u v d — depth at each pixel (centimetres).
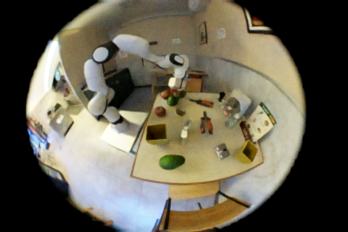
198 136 36.0
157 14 68.9
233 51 36.7
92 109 32.0
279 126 10.1
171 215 9.5
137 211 26.9
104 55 18.3
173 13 62.6
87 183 41.1
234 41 27.9
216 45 58.3
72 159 66.4
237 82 47.2
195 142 33.9
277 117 12.2
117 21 63.1
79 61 69.0
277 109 12.2
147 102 190.4
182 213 10.9
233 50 36.0
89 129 136.6
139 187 59.5
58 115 90.5
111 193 43.4
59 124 92.2
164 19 84.5
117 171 74.5
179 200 44.0
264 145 18.4
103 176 63.1
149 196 49.8
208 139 33.9
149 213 26.5
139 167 26.7
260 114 20.4
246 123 31.3
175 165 22.5
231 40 30.4
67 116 130.7
